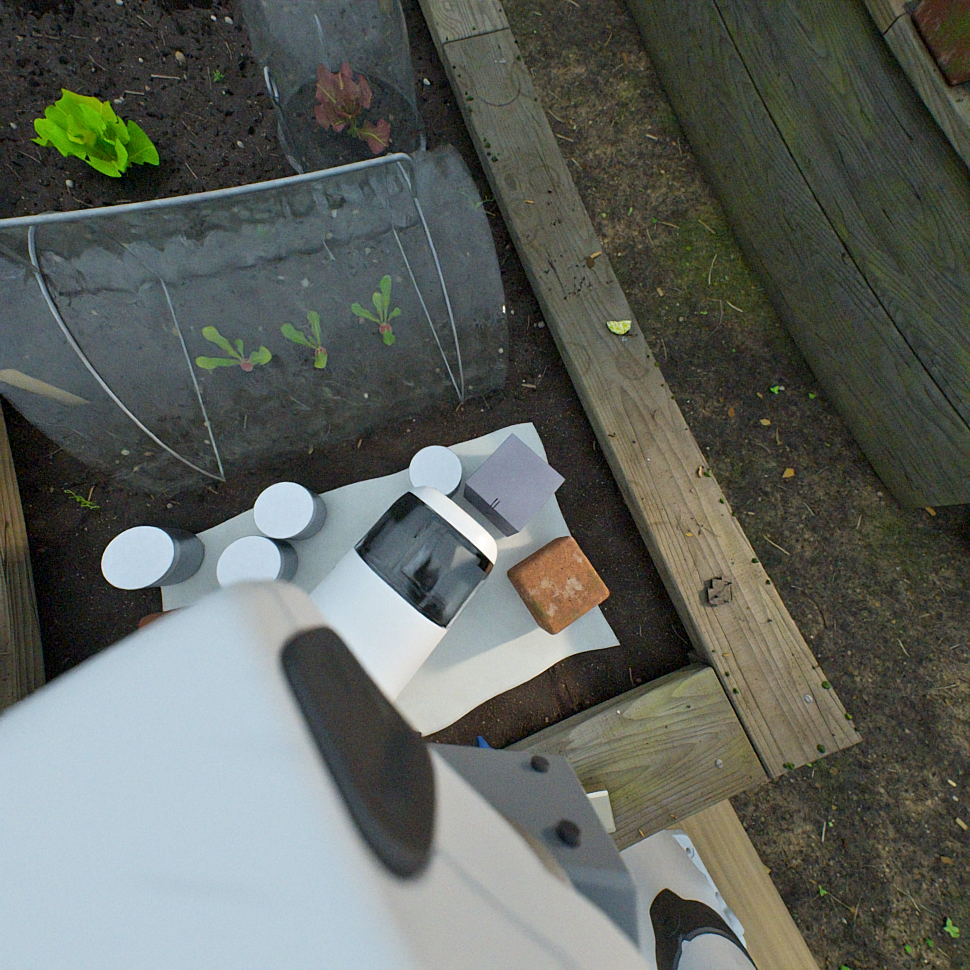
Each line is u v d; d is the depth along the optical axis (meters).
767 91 1.195
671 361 1.260
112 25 0.677
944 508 1.203
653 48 1.495
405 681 0.359
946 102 0.905
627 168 1.414
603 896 0.078
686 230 1.378
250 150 0.654
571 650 0.513
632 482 0.499
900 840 1.008
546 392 0.597
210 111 0.660
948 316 0.989
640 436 0.514
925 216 0.978
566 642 0.515
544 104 1.450
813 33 1.082
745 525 1.156
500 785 0.102
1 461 0.468
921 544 1.171
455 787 0.054
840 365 1.206
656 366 0.538
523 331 0.615
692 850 0.609
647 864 0.563
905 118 0.972
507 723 0.491
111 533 0.512
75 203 0.603
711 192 1.407
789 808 0.999
